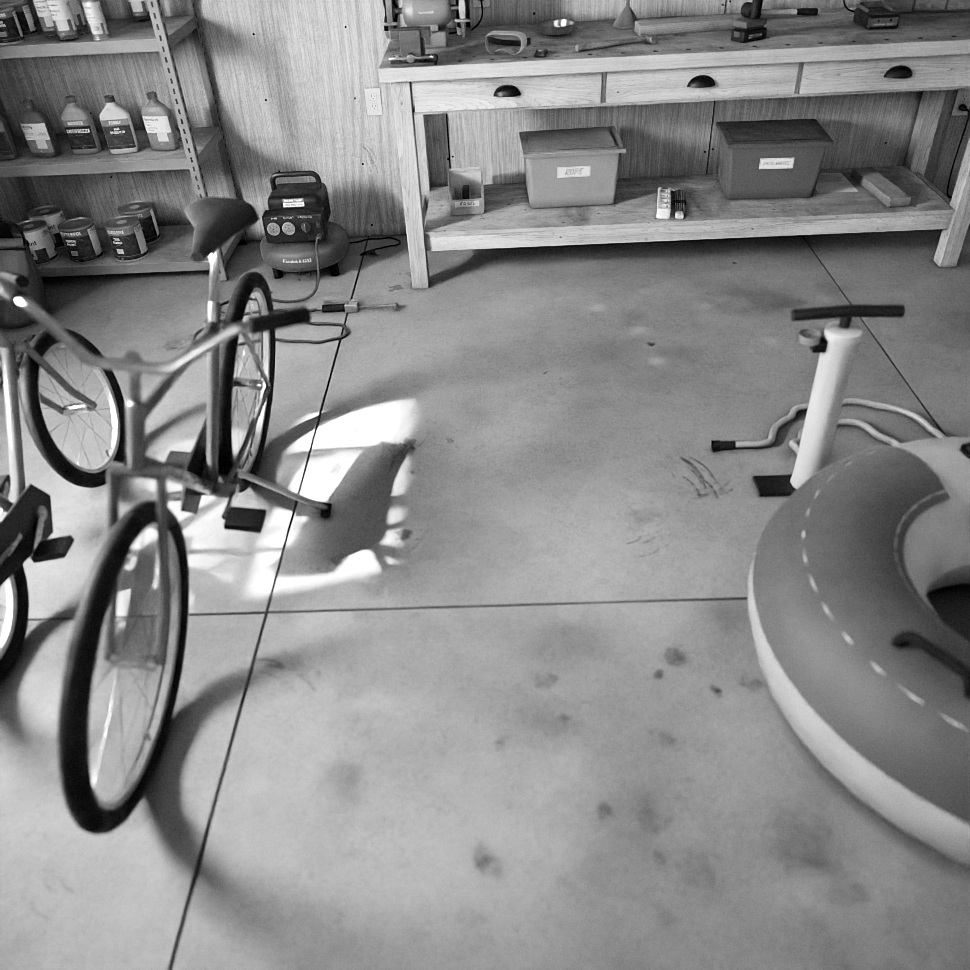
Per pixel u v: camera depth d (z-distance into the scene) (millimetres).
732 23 3372
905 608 1704
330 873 1725
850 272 3690
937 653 1554
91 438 2973
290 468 2785
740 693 2018
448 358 3283
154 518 1720
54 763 1956
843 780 1707
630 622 2205
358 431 2931
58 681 2142
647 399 3001
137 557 2486
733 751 1899
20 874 1754
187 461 2200
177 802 1865
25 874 1753
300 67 3766
